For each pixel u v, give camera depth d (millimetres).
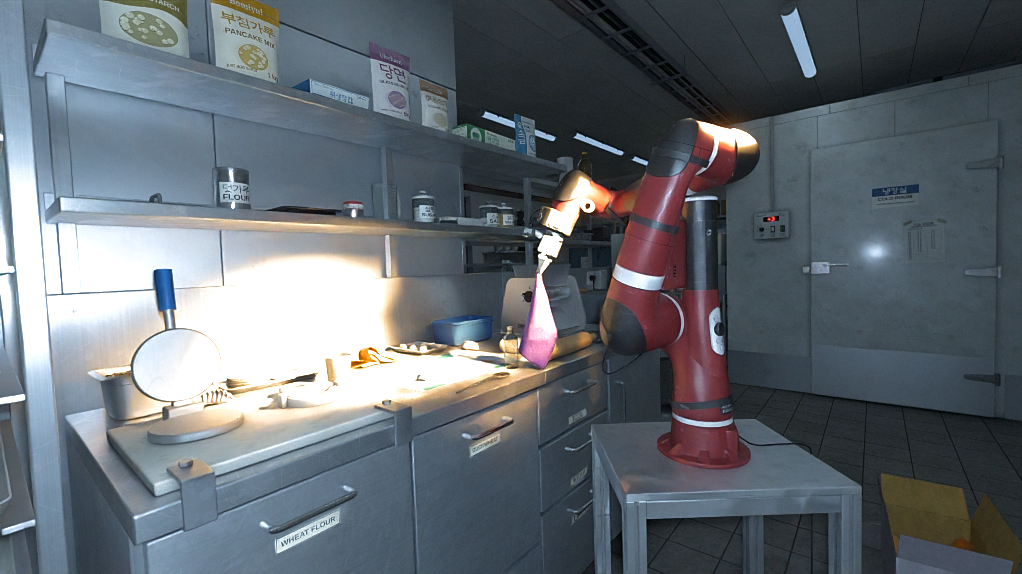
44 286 543
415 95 1815
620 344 967
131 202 912
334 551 777
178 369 858
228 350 1237
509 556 1151
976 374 3010
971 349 3027
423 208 1589
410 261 1797
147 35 990
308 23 1471
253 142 1342
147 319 1099
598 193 1231
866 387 3398
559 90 3687
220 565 642
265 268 1369
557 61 3158
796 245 3699
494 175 2247
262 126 1362
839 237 3452
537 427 1257
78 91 1047
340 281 1496
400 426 857
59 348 980
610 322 964
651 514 883
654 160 878
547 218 1206
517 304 1857
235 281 1305
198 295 1182
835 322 3499
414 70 1810
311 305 1419
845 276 3442
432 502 950
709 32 2825
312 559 747
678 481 923
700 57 3170
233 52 1129
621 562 1689
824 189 3496
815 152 3519
